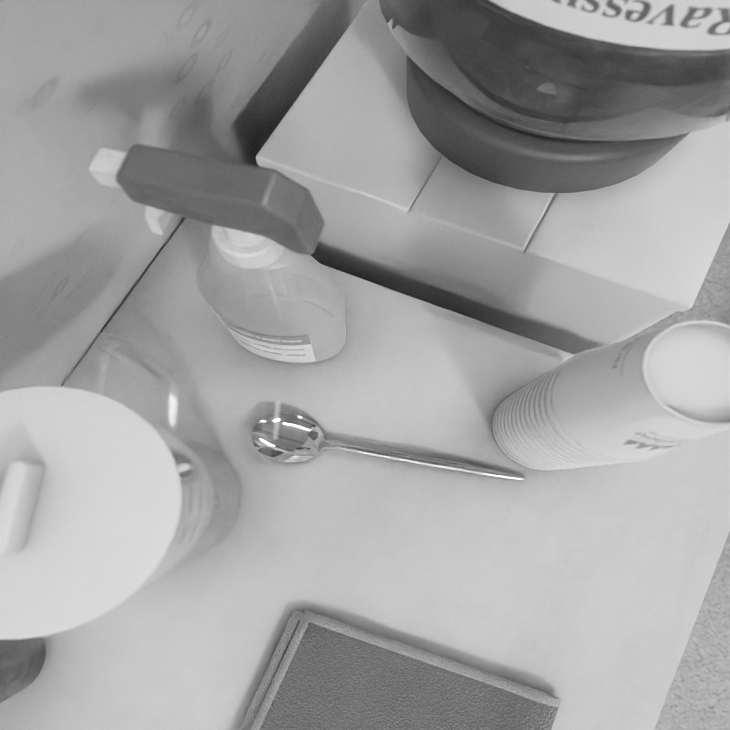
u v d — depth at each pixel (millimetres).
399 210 457
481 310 592
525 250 447
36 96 324
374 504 470
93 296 473
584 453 348
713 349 269
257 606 448
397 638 443
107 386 492
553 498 473
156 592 450
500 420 464
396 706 421
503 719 419
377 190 456
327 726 417
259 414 488
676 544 465
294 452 476
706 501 474
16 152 331
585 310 504
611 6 259
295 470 476
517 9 278
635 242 447
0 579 256
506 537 464
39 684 431
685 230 451
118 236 462
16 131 324
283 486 472
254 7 471
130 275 508
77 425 275
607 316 499
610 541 465
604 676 438
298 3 532
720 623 1282
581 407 313
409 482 475
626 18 263
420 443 483
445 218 451
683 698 1241
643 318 478
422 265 541
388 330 509
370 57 490
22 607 253
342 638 433
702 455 484
